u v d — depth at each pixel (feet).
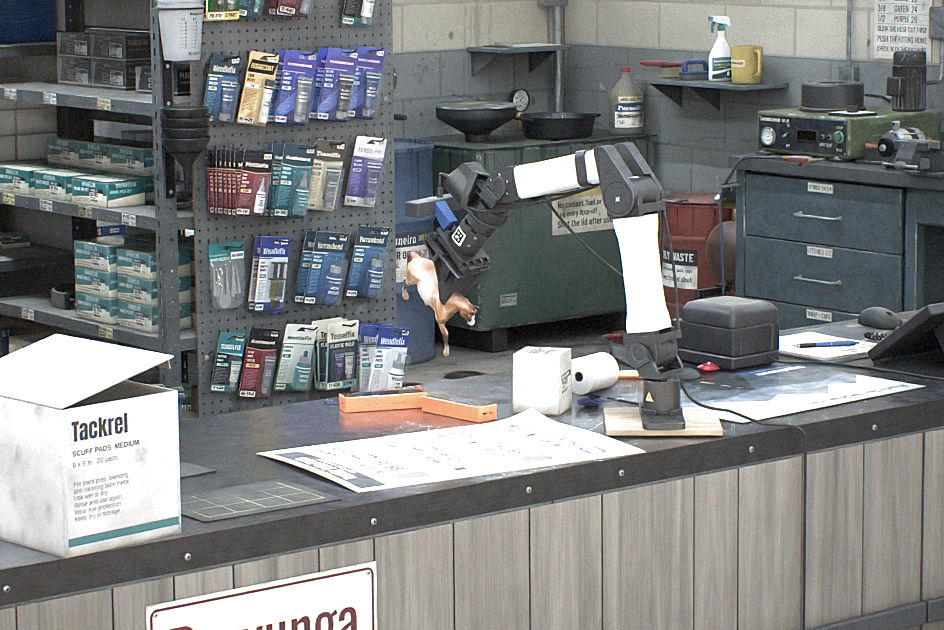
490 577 13.564
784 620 14.934
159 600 12.338
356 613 13.050
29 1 24.058
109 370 12.267
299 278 22.077
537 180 15.018
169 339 21.443
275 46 21.737
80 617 12.084
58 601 12.003
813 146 32.684
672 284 35.721
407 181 35.283
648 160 37.789
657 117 37.891
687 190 37.546
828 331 17.885
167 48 20.829
